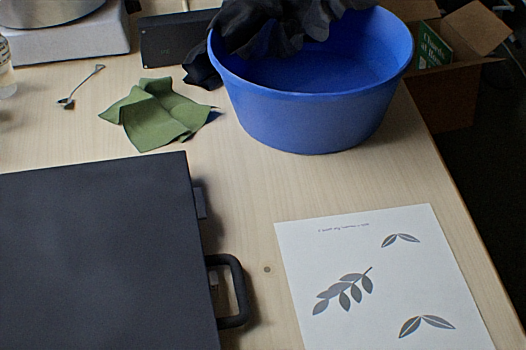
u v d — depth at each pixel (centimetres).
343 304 92.9
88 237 96.6
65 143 117.8
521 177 248.1
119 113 119.2
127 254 94.3
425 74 232.1
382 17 121.9
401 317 91.1
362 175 111.0
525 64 299.8
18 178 105.5
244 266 98.1
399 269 97.0
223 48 120.0
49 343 83.9
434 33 259.3
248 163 113.4
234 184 110.0
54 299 88.8
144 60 131.7
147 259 93.7
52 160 114.7
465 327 89.7
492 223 232.2
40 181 104.9
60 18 128.0
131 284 90.6
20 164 114.1
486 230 230.0
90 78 131.4
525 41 313.3
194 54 125.5
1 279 91.2
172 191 103.0
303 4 124.7
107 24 131.3
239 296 91.9
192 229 97.5
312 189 108.9
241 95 110.0
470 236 101.3
